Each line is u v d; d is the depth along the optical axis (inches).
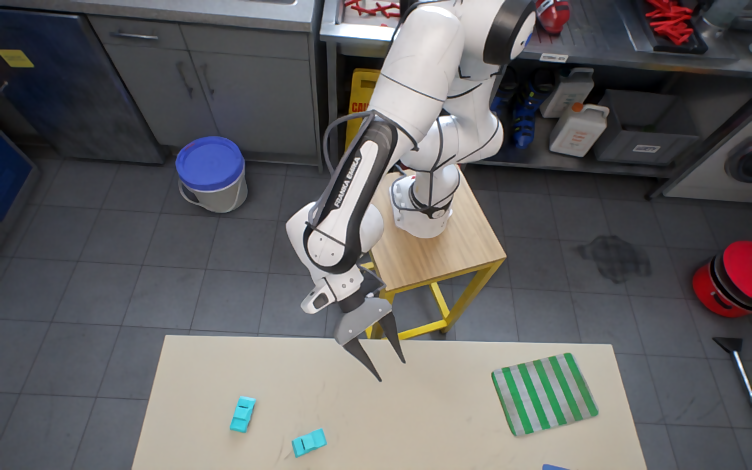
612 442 38.65
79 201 80.88
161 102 72.03
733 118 70.69
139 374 66.07
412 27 21.91
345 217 24.03
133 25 59.44
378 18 68.54
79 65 64.02
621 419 39.72
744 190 88.56
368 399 38.99
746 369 73.63
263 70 65.41
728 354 74.79
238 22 56.82
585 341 74.08
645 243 85.46
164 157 84.61
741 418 69.35
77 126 75.85
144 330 69.54
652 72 88.49
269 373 39.52
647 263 83.10
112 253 75.99
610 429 39.20
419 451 37.13
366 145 22.95
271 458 36.04
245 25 57.17
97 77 65.91
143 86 69.08
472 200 50.33
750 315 78.98
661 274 82.07
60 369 65.61
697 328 76.87
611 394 40.82
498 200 88.25
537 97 76.99
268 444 36.55
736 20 64.60
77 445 60.67
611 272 81.48
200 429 36.76
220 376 39.07
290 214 82.84
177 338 40.52
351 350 30.36
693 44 62.11
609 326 75.83
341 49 62.87
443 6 23.26
